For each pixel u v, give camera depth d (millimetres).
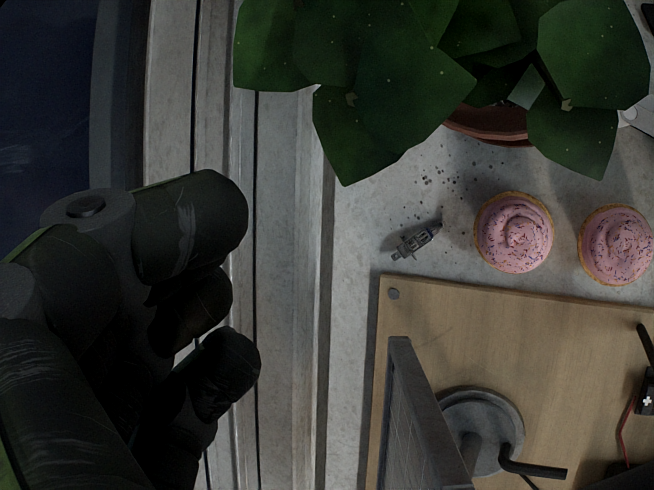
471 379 420
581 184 368
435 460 200
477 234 376
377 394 458
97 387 68
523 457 413
